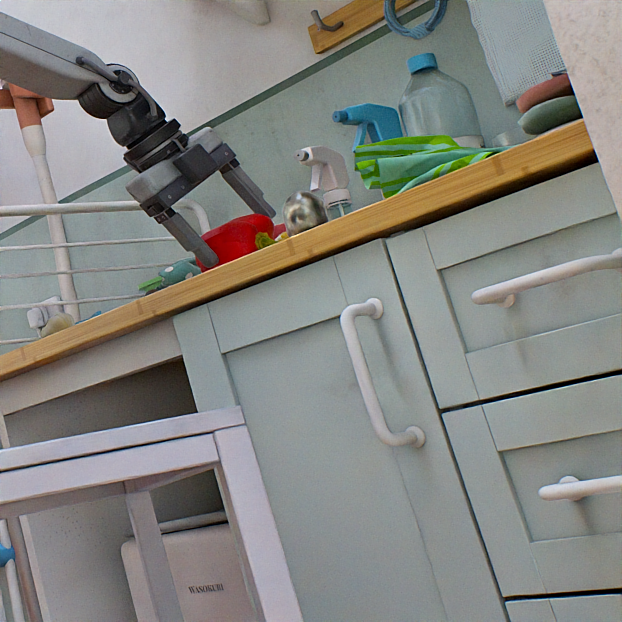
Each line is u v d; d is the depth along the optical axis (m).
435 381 1.239
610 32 0.918
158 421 1.030
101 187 2.441
